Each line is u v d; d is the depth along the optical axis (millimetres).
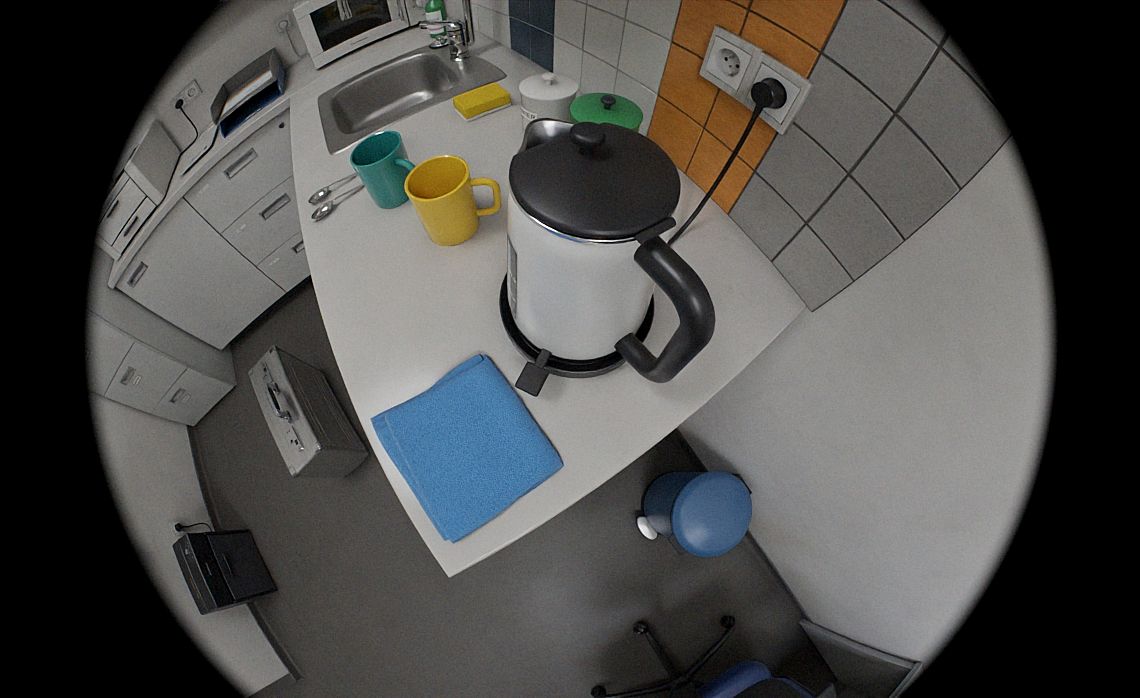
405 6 678
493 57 651
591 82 545
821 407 508
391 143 423
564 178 203
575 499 342
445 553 311
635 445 364
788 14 201
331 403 1129
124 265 445
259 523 979
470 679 852
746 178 413
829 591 695
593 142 194
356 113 709
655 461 1211
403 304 409
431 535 317
